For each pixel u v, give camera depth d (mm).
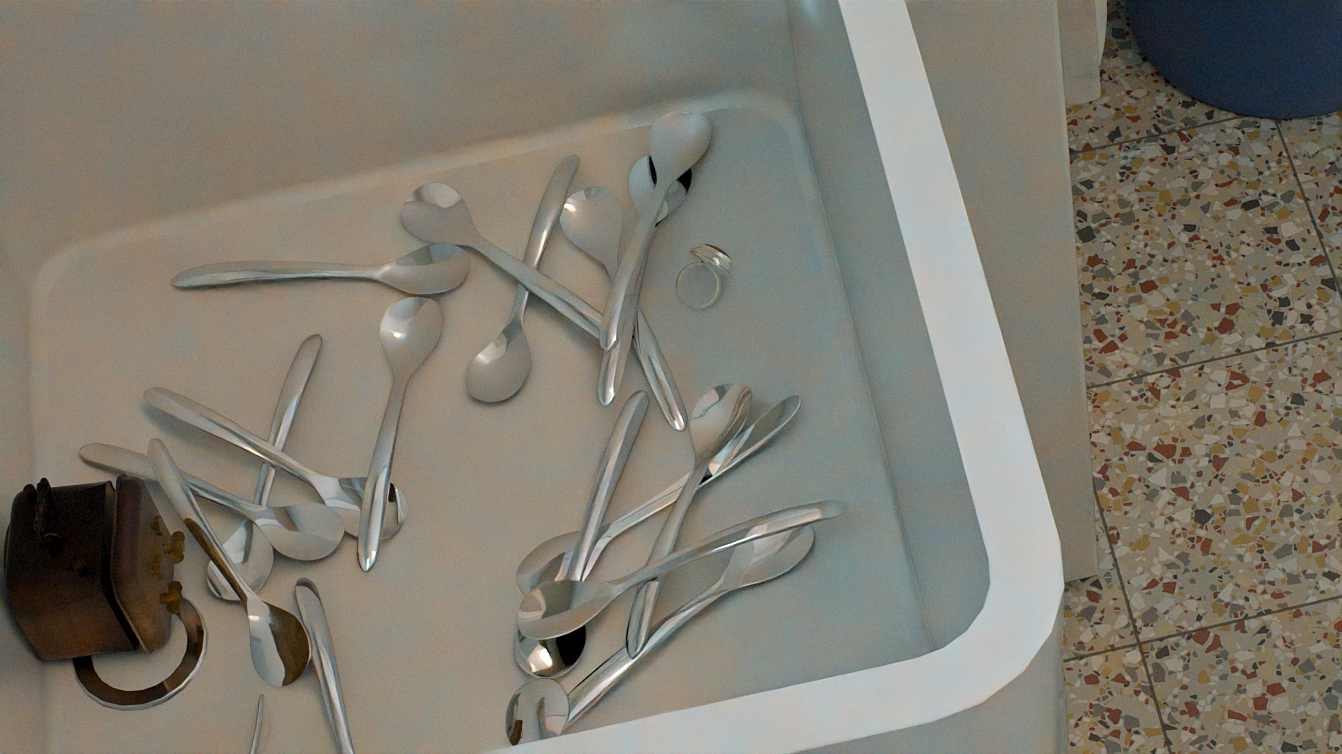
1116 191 2091
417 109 1342
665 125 1350
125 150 1333
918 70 1009
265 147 1345
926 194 977
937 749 878
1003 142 1549
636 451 1255
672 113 1354
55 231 1361
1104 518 1934
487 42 1318
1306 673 1842
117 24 1276
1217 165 2092
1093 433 1974
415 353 1302
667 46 1336
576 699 1178
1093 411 1984
